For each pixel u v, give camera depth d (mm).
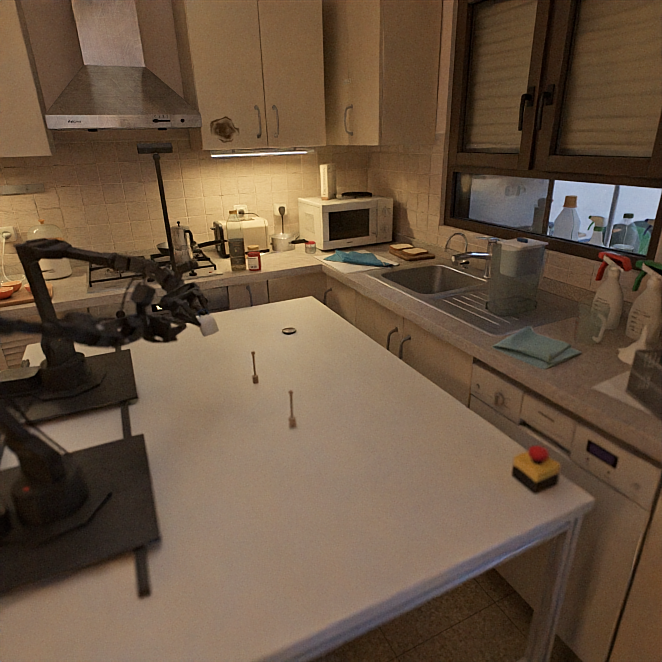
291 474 1080
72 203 2323
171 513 976
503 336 1465
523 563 1455
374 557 863
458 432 1215
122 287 2031
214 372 1560
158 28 2243
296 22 2193
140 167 2404
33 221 2277
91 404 1339
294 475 1077
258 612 768
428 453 1139
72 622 760
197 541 907
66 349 1421
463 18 2030
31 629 751
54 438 1234
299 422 1276
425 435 1207
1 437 1210
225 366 1599
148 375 1552
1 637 740
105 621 760
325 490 1029
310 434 1223
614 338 1431
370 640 1487
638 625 1125
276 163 2701
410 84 2175
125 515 939
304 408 1340
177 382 1502
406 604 837
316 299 2232
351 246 2633
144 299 1080
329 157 2829
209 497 1017
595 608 1231
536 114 1799
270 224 2806
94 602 792
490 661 1419
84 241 2402
